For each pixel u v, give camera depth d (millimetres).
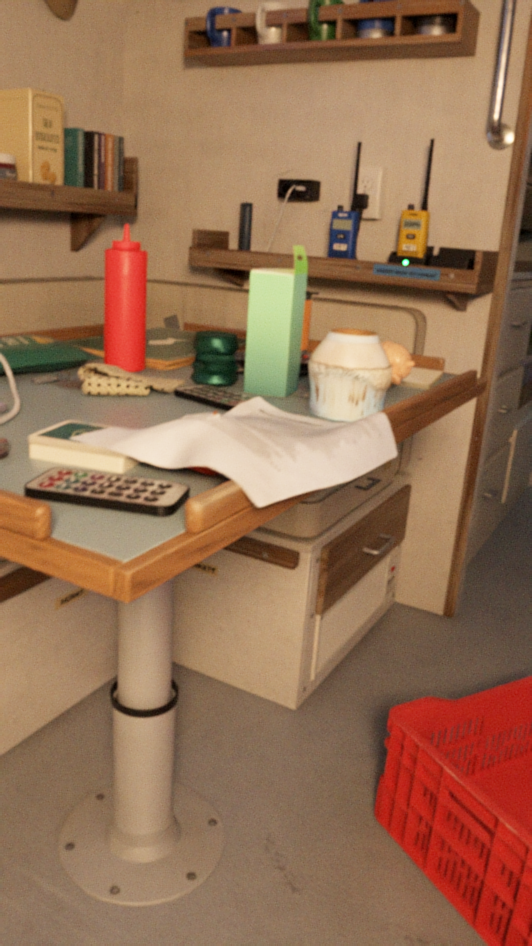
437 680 1634
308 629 1467
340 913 1043
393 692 1580
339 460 644
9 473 579
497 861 982
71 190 1746
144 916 1016
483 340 1712
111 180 1897
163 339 1228
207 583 1533
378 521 1658
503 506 2595
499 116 1519
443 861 1085
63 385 895
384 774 1211
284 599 1447
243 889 1072
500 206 1624
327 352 808
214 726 1432
